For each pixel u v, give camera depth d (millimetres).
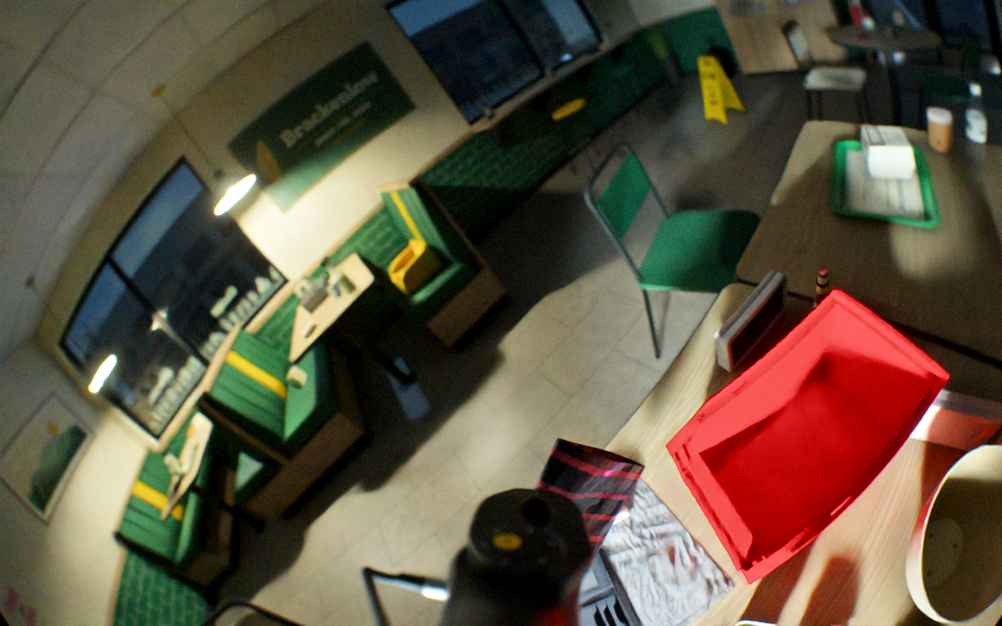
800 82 2254
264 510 1735
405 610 1058
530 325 2064
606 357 1575
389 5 2416
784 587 212
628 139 3333
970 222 233
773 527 273
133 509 1380
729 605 237
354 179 2702
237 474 1772
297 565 1500
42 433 872
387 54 2525
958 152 288
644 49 3913
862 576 151
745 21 2348
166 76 1265
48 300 1276
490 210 3401
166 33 948
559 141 3601
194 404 1414
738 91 2808
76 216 1239
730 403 315
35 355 1114
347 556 1420
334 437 1912
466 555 140
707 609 249
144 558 1171
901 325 298
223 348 1997
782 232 573
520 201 3542
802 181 619
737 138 2223
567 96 3509
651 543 355
